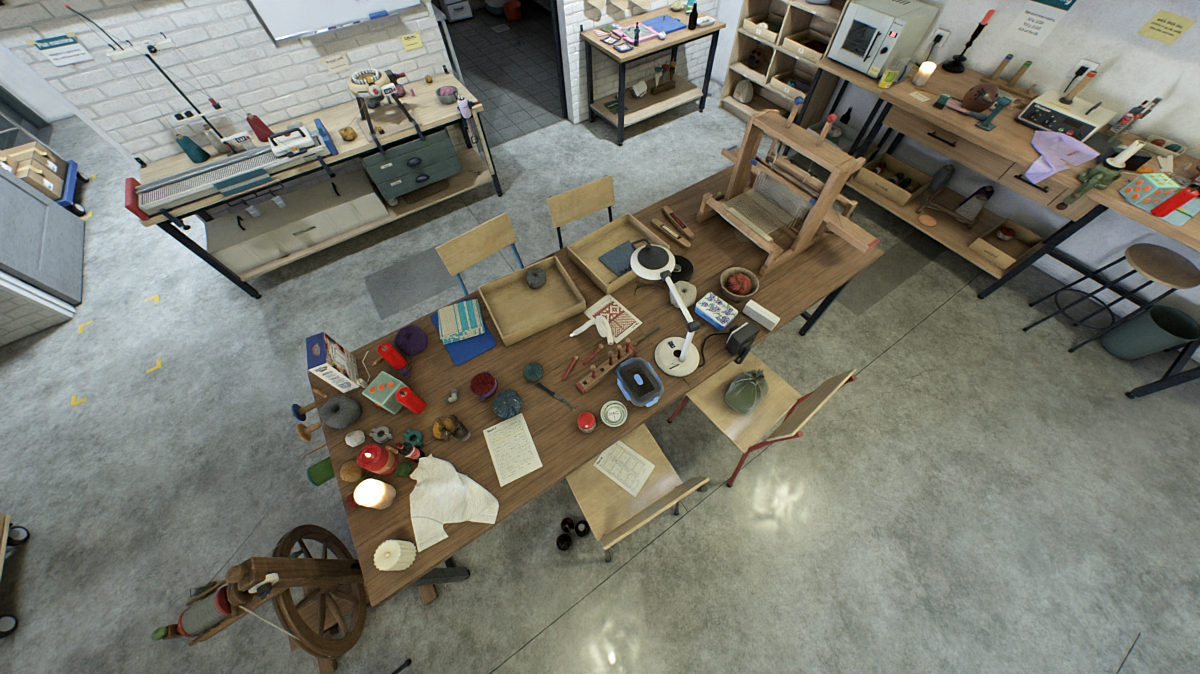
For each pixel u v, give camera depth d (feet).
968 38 7.839
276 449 6.746
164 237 9.722
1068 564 5.621
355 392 4.687
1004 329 7.827
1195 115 6.112
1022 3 7.033
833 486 6.266
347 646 4.316
